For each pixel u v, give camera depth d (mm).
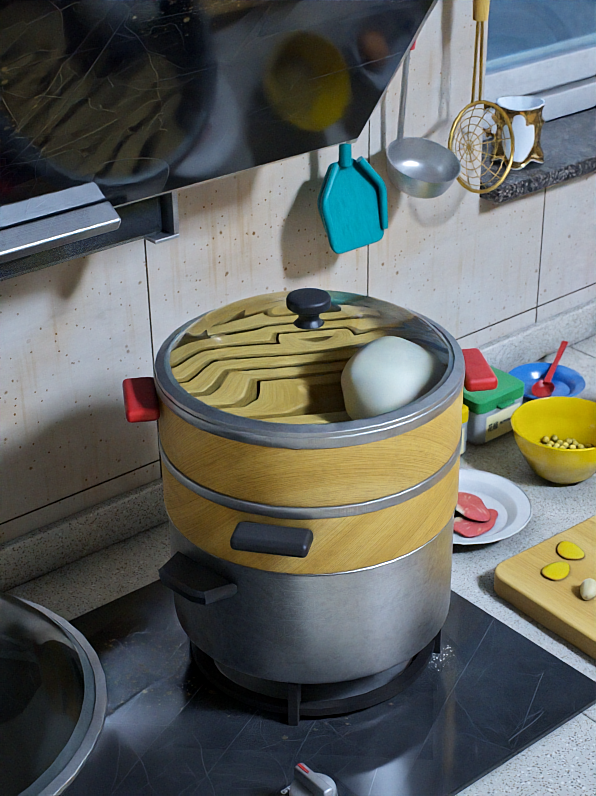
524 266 1823
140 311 1448
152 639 1365
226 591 1185
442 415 1155
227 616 1215
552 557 1448
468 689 1294
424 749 1226
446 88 1614
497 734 1241
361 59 1228
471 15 1596
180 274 1464
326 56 1191
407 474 1147
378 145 1578
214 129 1186
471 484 1593
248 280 1527
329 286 1610
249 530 1134
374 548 1163
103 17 978
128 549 1514
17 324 1358
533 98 1759
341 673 1219
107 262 1399
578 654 1349
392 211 1631
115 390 1465
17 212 1122
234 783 1193
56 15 948
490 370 1232
